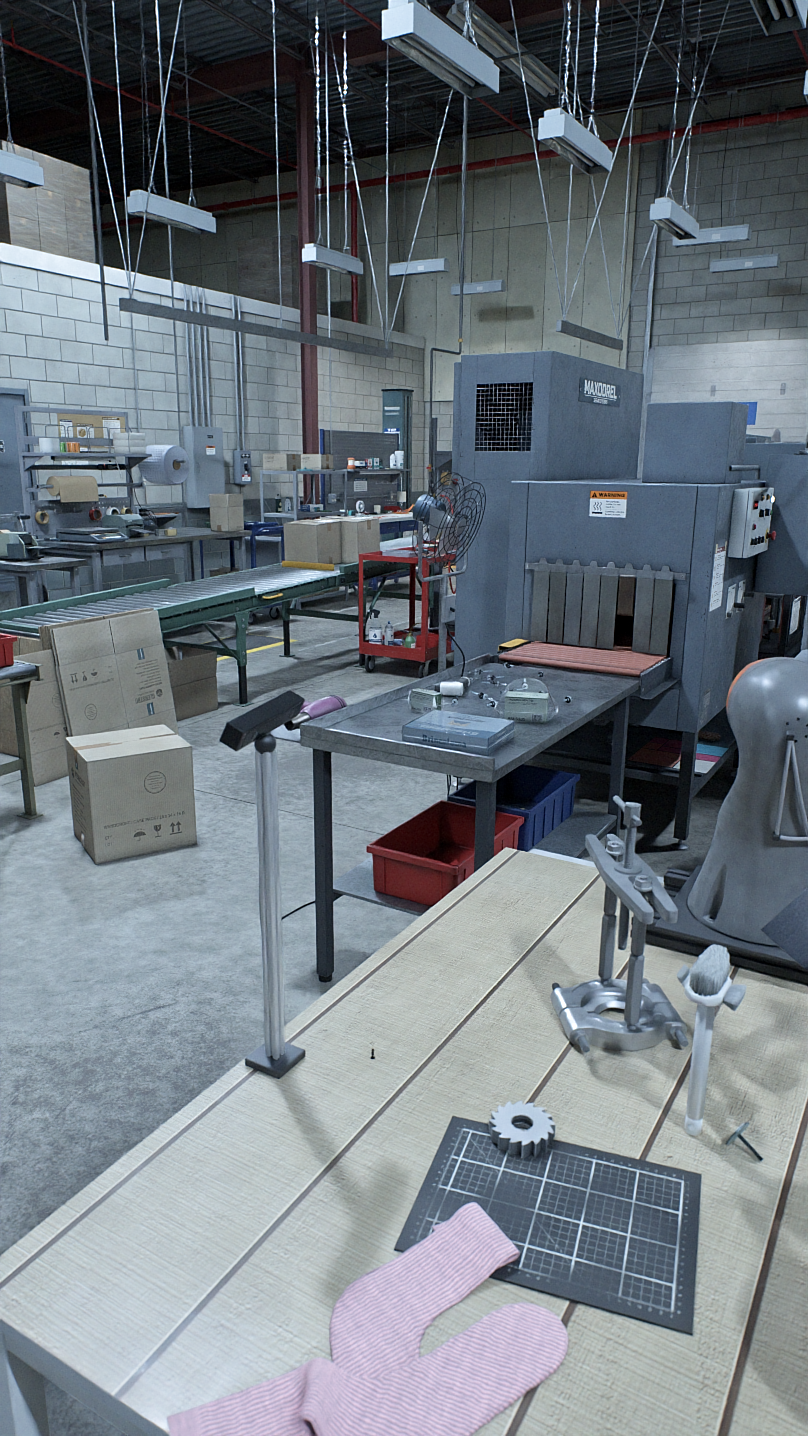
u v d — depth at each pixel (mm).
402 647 6772
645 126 12868
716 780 4718
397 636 7372
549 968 1538
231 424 11619
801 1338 892
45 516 7445
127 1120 2264
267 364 12029
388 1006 1427
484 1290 940
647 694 3439
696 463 3685
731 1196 1064
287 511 9952
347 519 7290
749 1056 1315
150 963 2967
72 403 9577
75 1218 1025
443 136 14282
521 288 14192
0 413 8907
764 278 12540
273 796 1190
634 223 13177
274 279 13136
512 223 14041
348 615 7213
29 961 2973
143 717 5073
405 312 15241
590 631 3819
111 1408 839
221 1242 995
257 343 11814
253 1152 1125
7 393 8921
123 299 6457
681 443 3697
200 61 11829
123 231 17803
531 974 1519
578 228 13576
